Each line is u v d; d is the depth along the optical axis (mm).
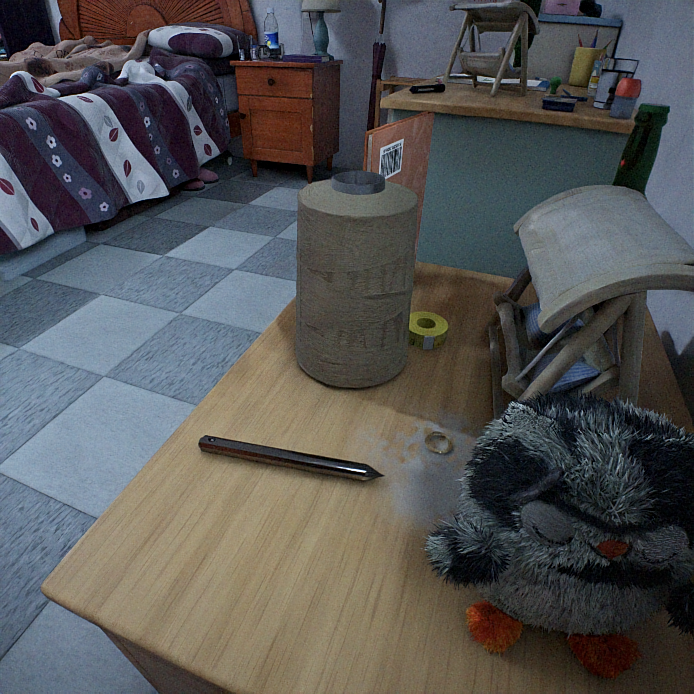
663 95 702
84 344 1122
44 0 2553
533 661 218
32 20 2483
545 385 293
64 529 708
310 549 268
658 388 394
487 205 845
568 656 220
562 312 258
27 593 621
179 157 1898
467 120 773
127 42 2480
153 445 860
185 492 298
